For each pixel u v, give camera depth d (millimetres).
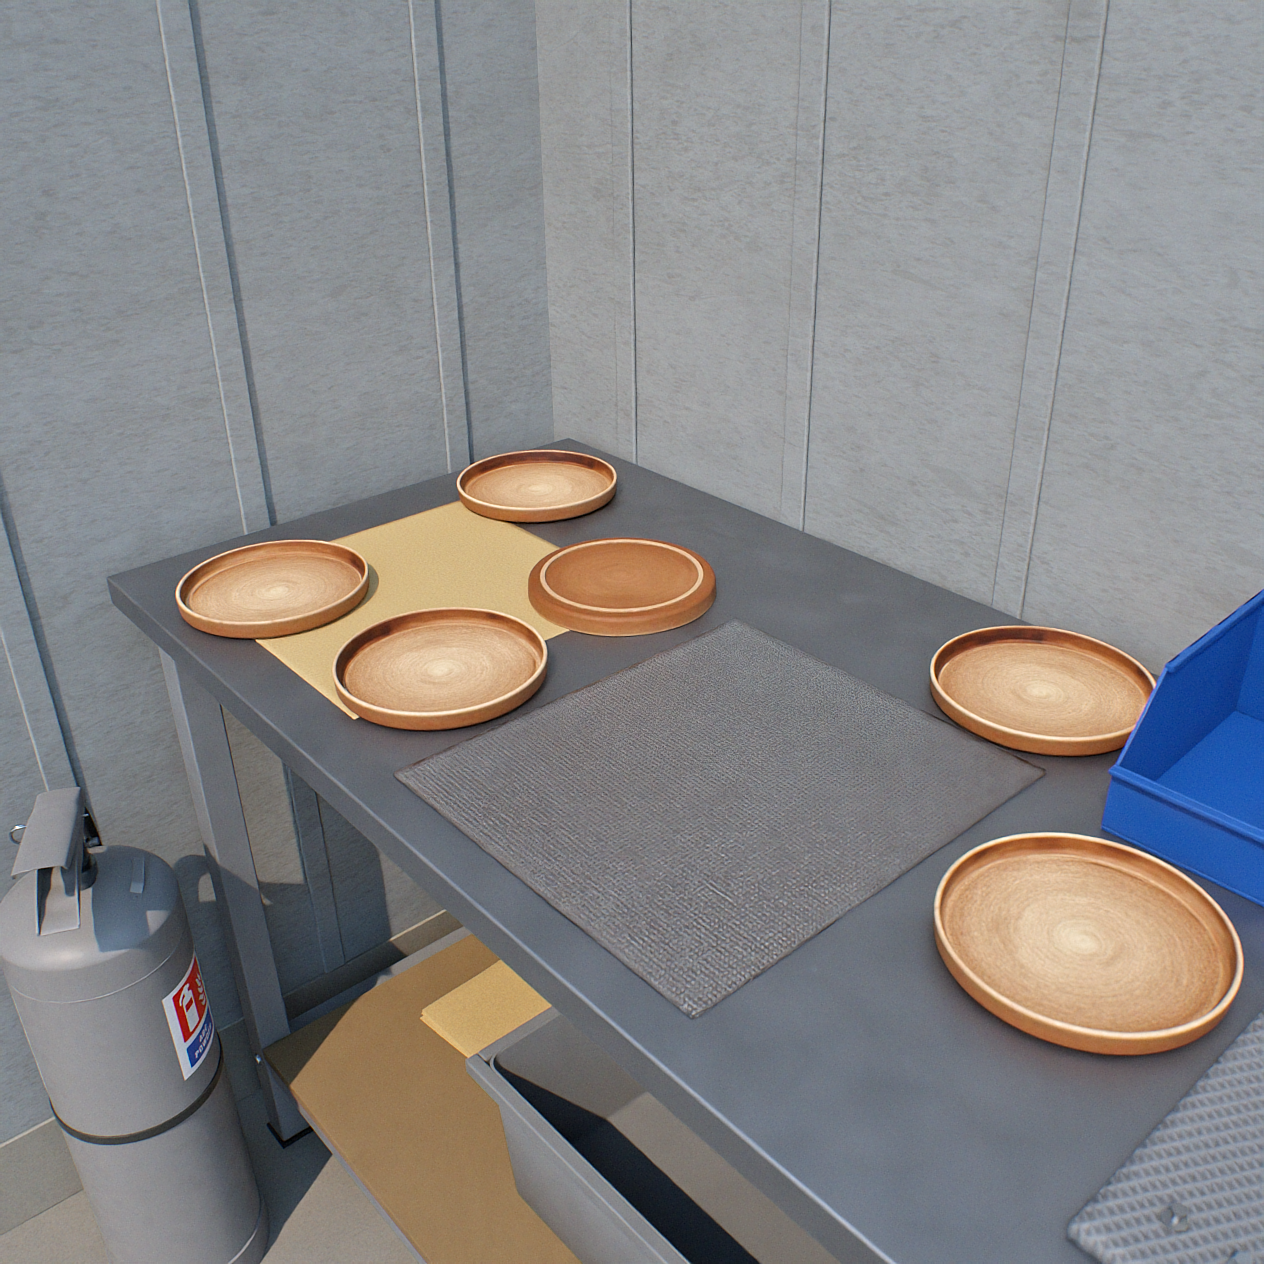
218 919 1690
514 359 1690
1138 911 849
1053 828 944
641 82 1421
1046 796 981
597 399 1680
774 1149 690
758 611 1266
